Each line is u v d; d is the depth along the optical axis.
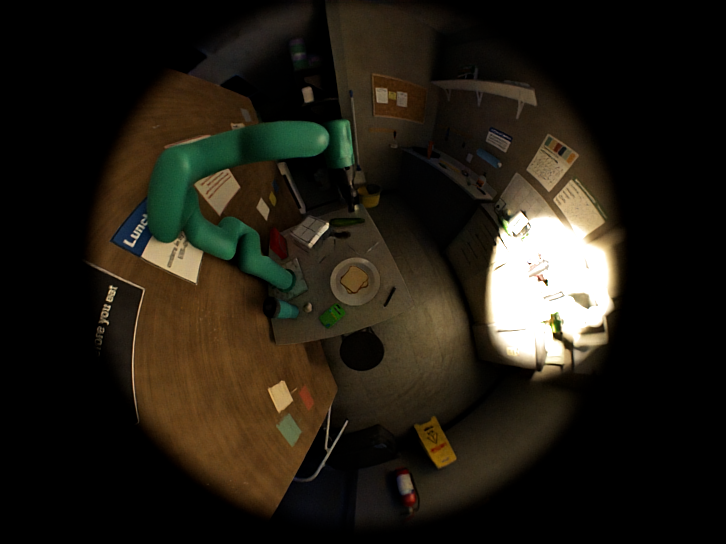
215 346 0.136
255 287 0.486
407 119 0.716
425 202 1.340
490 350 0.490
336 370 0.901
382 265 0.572
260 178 0.640
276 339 0.439
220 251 0.192
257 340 0.349
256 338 0.350
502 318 0.458
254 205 0.580
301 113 1.643
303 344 0.720
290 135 0.100
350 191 0.294
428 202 1.283
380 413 0.584
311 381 0.529
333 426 0.484
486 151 0.380
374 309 0.489
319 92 0.551
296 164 3.158
